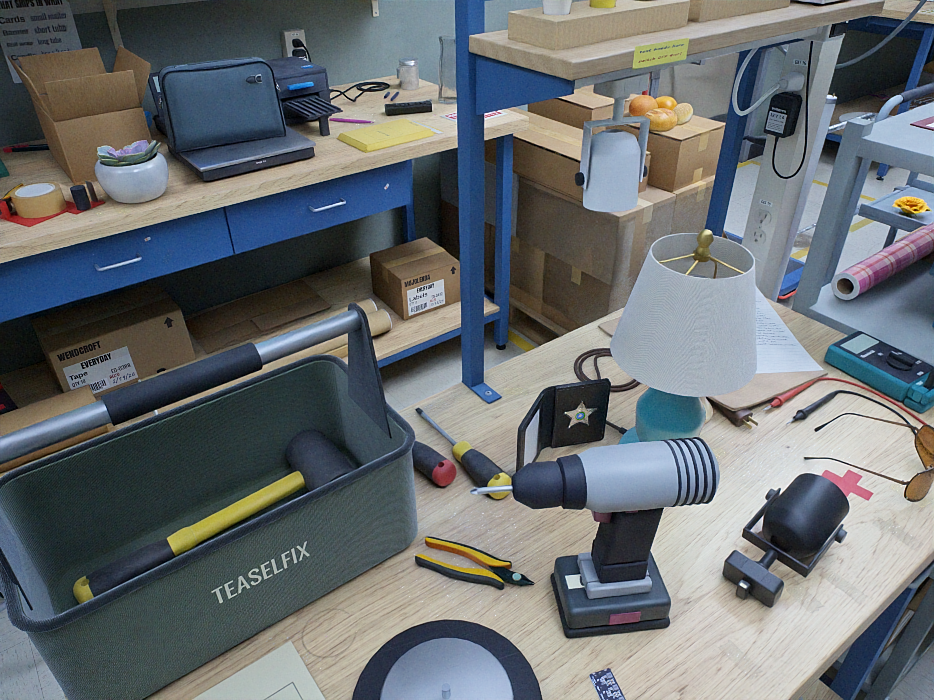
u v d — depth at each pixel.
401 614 0.741
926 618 1.290
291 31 2.340
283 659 0.697
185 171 1.844
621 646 0.708
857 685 1.332
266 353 0.682
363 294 2.696
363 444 0.875
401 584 0.772
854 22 0.976
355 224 2.893
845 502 0.784
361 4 2.487
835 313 1.247
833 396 1.028
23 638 1.720
